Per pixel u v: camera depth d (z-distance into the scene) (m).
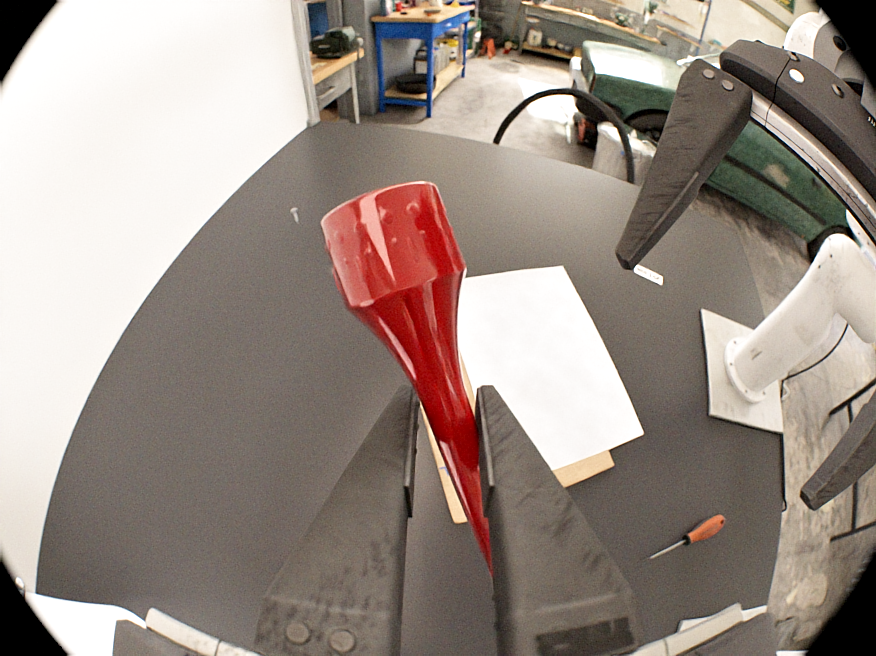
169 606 0.252
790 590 0.686
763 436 0.394
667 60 2.228
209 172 0.587
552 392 0.443
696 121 0.074
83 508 0.294
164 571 0.280
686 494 0.361
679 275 0.576
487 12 3.655
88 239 0.356
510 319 0.505
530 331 0.494
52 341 0.314
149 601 0.247
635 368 0.468
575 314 0.516
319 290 0.531
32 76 0.120
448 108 2.786
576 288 0.546
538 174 0.721
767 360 0.372
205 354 0.463
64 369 0.344
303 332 0.489
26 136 0.166
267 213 0.635
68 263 0.326
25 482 0.226
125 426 0.385
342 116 2.674
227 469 0.375
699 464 0.382
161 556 0.292
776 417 0.400
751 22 2.212
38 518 0.235
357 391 0.444
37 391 0.282
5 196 0.166
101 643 0.111
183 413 0.409
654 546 0.327
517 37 4.193
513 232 0.611
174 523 0.322
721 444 0.395
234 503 0.352
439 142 0.783
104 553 0.265
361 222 0.073
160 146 0.440
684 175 0.078
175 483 0.353
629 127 1.780
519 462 0.076
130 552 0.281
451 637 0.280
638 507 0.359
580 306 0.525
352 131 0.818
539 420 0.423
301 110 0.793
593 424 0.419
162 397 0.419
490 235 0.604
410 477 0.075
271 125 0.711
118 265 0.436
